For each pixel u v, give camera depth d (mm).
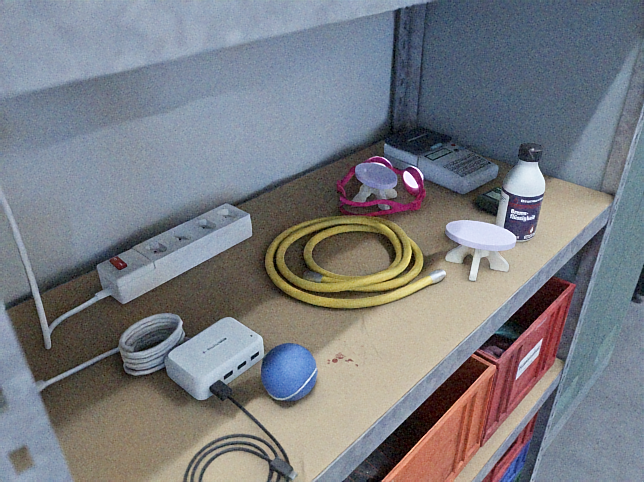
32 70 220
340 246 879
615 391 1774
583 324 1319
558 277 1172
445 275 796
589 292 1115
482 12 1062
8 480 277
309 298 750
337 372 650
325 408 605
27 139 738
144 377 646
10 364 256
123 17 238
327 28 1063
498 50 1069
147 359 633
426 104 1231
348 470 578
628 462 1555
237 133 995
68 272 852
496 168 1061
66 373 643
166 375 648
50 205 793
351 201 943
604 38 934
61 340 701
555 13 972
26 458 555
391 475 749
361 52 1159
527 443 1338
